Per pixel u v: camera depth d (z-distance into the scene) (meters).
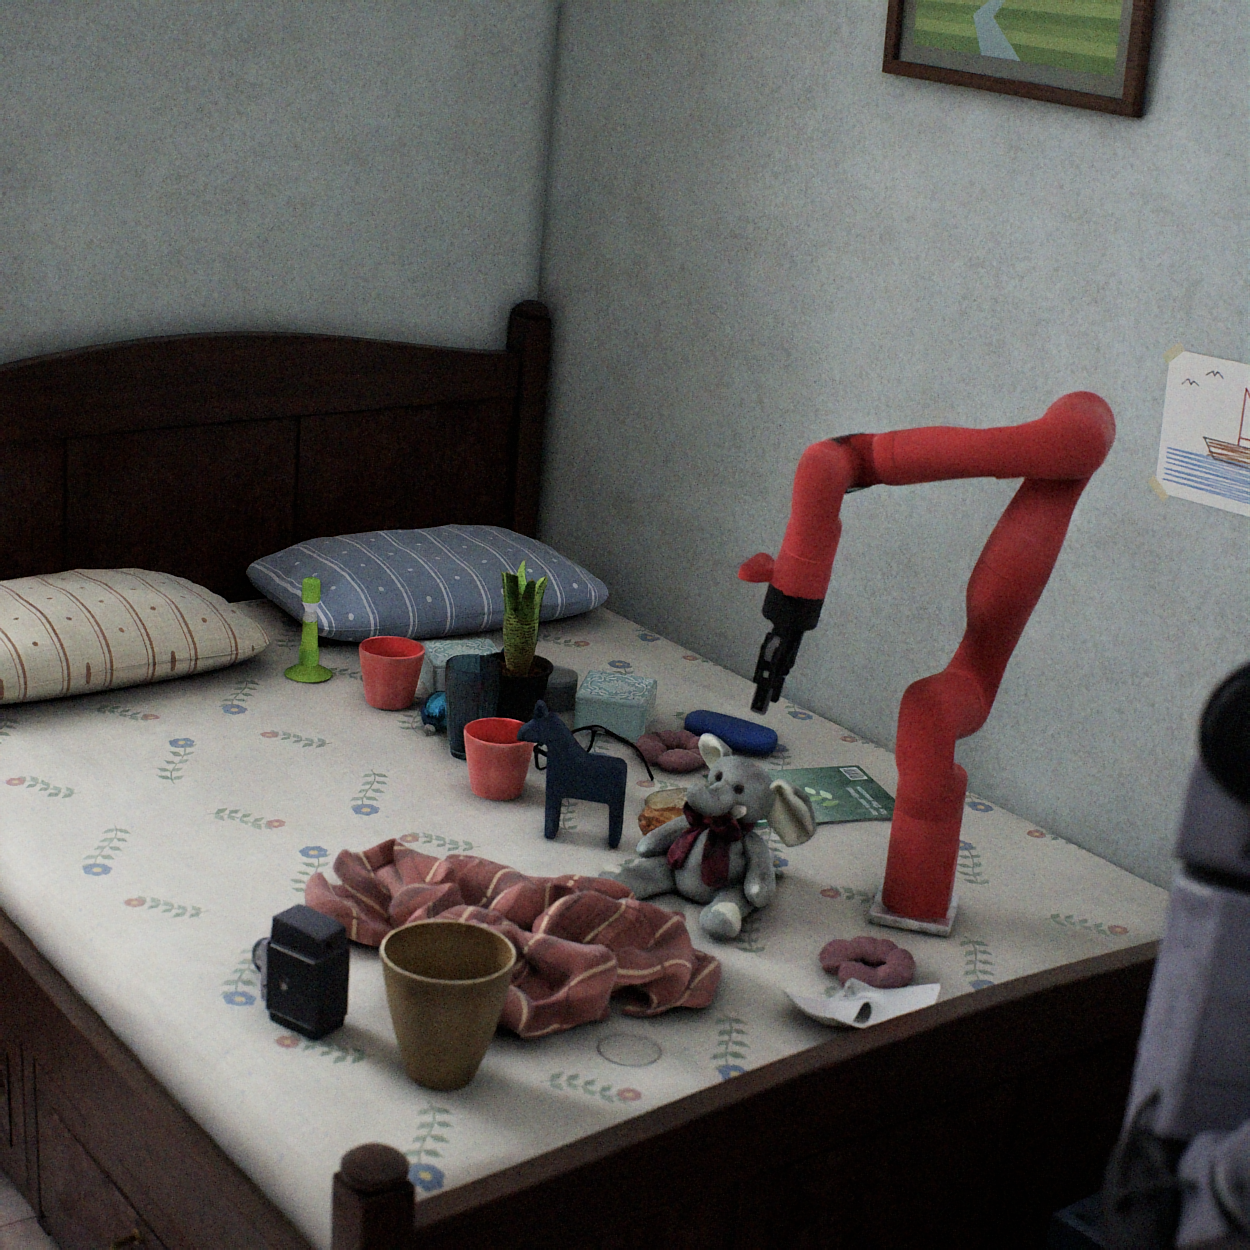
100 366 3.599
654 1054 2.428
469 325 4.114
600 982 2.451
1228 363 2.870
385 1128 2.228
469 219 4.038
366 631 3.588
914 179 3.311
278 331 3.862
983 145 3.183
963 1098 2.534
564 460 4.190
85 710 3.281
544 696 3.337
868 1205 2.486
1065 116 3.044
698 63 3.697
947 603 3.381
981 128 3.181
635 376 3.967
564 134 4.047
